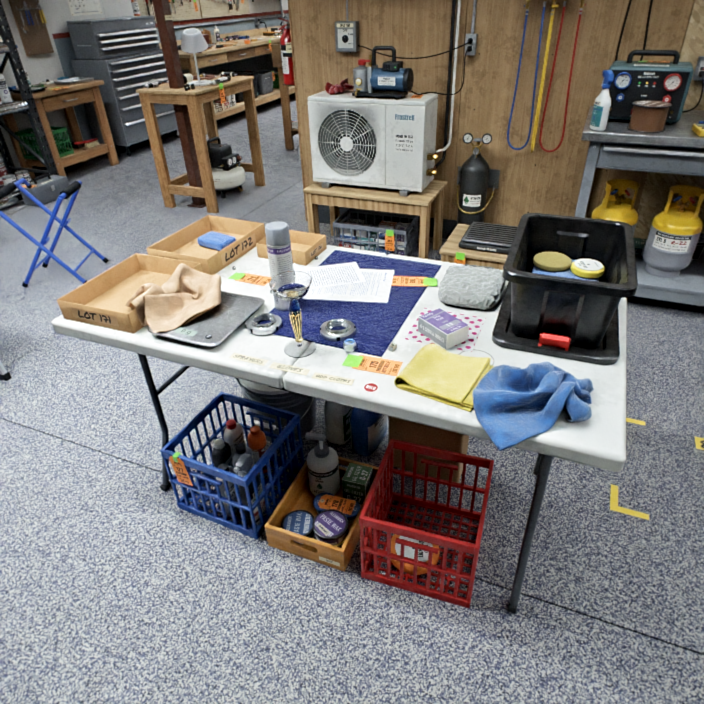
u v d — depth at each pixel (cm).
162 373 255.2
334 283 164.4
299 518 176.6
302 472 187.7
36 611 158.2
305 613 155.4
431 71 325.6
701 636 146.6
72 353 271.7
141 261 174.6
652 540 172.0
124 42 565.6
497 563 166.9
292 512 178.6
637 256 309.3
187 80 415.2
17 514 188.1
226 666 143.8
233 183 460.8
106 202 467.0
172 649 148.0
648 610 153.1
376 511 166.8
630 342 265.3
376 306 152.2
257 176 488.2
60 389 247.2
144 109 408.9
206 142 407.0
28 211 453.6
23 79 448.1
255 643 148.7
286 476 187.1
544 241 155.4
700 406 224.6
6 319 302.4
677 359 252.5
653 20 272.8
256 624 153.1
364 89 304.0
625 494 187.7
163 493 194.1
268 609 156.7
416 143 305.4
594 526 177.1
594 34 285.2
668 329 274.0
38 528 182.9
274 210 437.6
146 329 146.3
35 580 166.6
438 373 123.3
